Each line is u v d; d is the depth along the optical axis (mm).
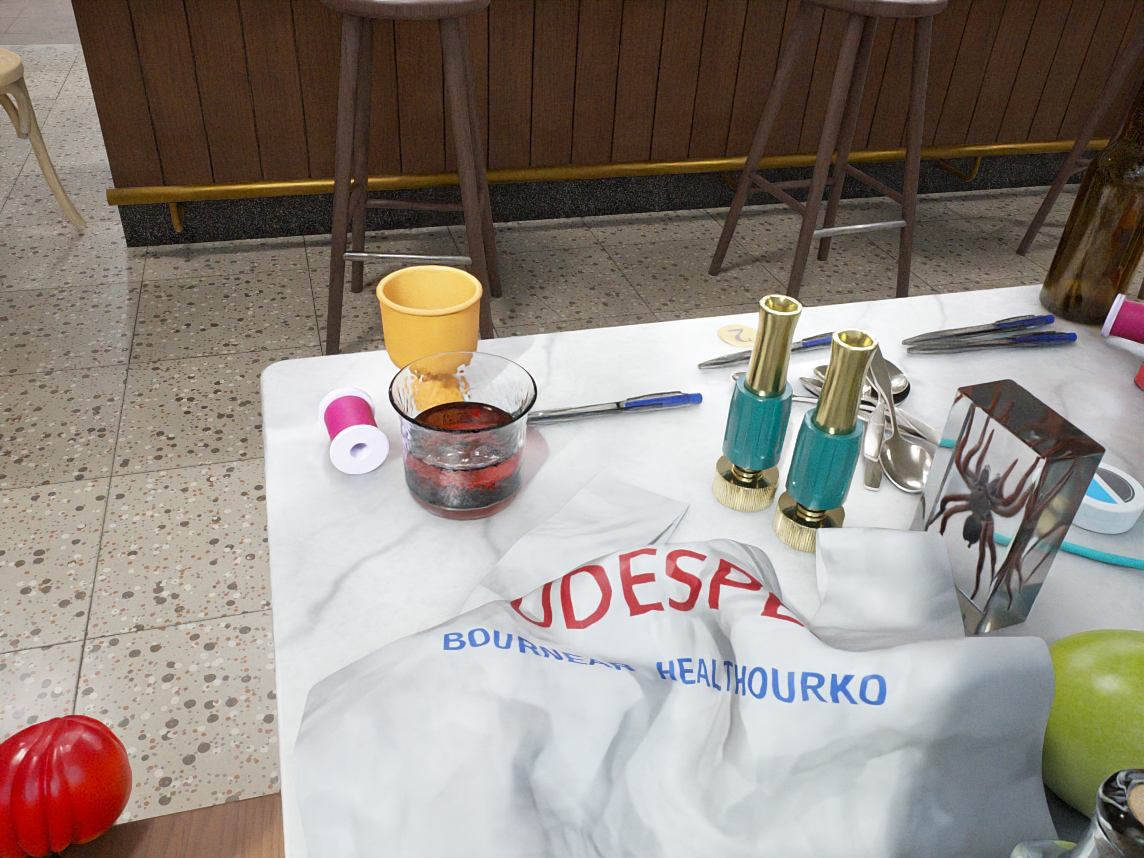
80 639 1383
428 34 2388
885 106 2883
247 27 2262
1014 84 2971
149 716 1279
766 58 2684
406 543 505
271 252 2488
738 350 694
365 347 2110
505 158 2631
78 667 1340
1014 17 2836
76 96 3498
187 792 1189
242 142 2408
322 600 467
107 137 2311
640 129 2697
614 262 2548
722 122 2758
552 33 2474
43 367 1977
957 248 2744
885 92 2855
